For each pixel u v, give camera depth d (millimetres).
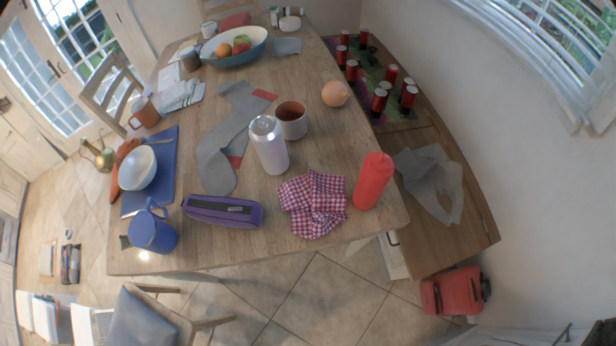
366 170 363
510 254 655
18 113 810
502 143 641
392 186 520
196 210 461
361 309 1043
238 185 541
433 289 887
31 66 625
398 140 942
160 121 674
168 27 1167
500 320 672
